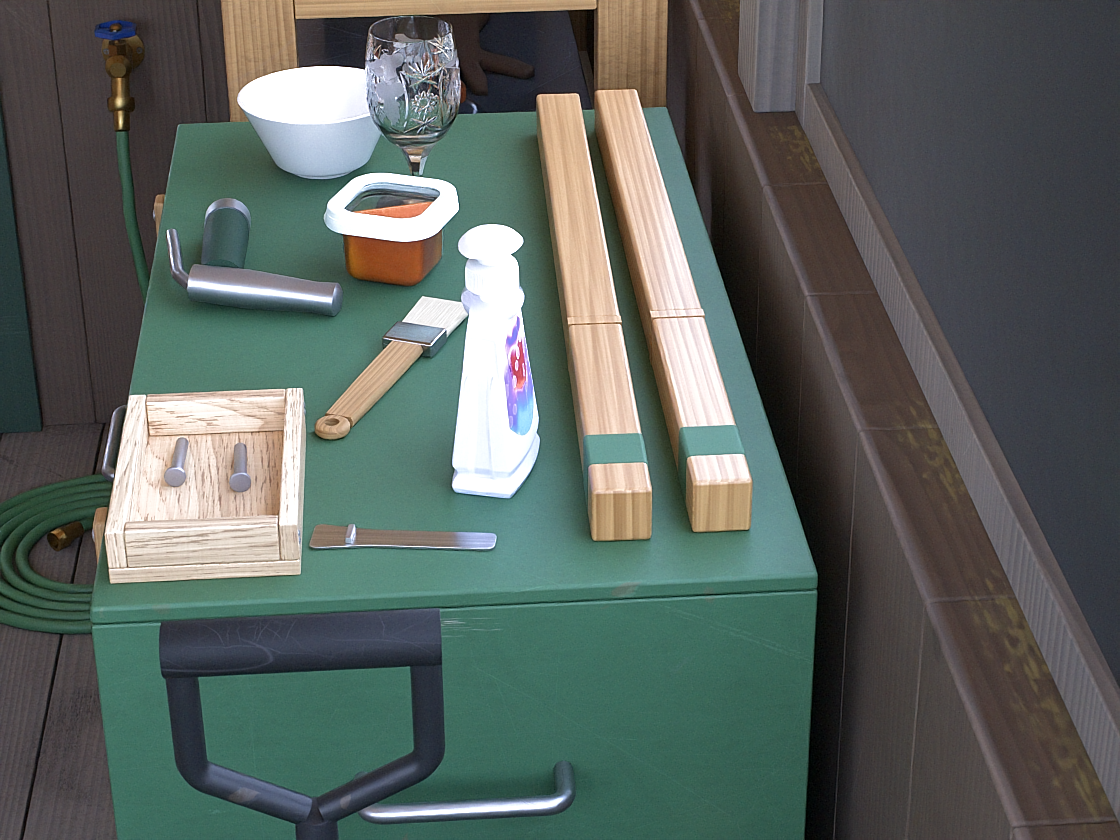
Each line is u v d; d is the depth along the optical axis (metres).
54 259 3.197
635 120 1.906
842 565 1.486
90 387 3.293
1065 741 1.139
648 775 1.427
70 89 3.085
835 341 1.521
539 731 1.406
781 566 1.375
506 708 1.396
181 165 1.924
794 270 1.622
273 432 1.502
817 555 1.578
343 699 1.384
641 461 1.412
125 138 3.008
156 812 1.412
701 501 1.397
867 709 1.423
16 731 2.677
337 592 1.354
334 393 1.570
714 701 1.405
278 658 1.139
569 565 1.378
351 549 1.395
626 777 1.427
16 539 3.022
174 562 1.360
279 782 1.409
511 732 1.404
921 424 1.421
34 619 2.852
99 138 3.120
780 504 1.438
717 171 1.993
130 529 1.350
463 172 1.906
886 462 1.381
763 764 1.430
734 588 1.368
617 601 1.367
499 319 1.406
